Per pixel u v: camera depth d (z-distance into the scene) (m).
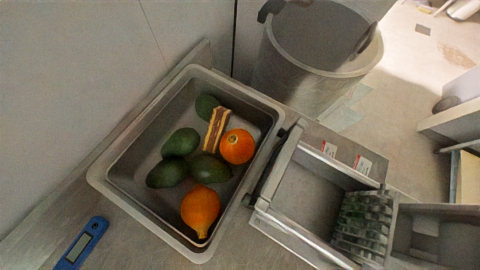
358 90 0.721
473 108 1.156
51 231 0.299
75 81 0.237
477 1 1.962
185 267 0.330
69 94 0.238
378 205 0.217
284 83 0.554
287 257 0.345
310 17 0.672
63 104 0.238
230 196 0.339
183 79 0.396
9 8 0.158
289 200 0.276
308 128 0.465
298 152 0.269
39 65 0.196
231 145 0.336
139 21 0.275
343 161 0.433
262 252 0.346
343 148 0.447
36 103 0.211
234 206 0.286
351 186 0.267
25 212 0.268
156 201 0.354
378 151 1.390
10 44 0.169
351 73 0.473
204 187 0.337
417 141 1.447
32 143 0.229
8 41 0.167
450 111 1.296
